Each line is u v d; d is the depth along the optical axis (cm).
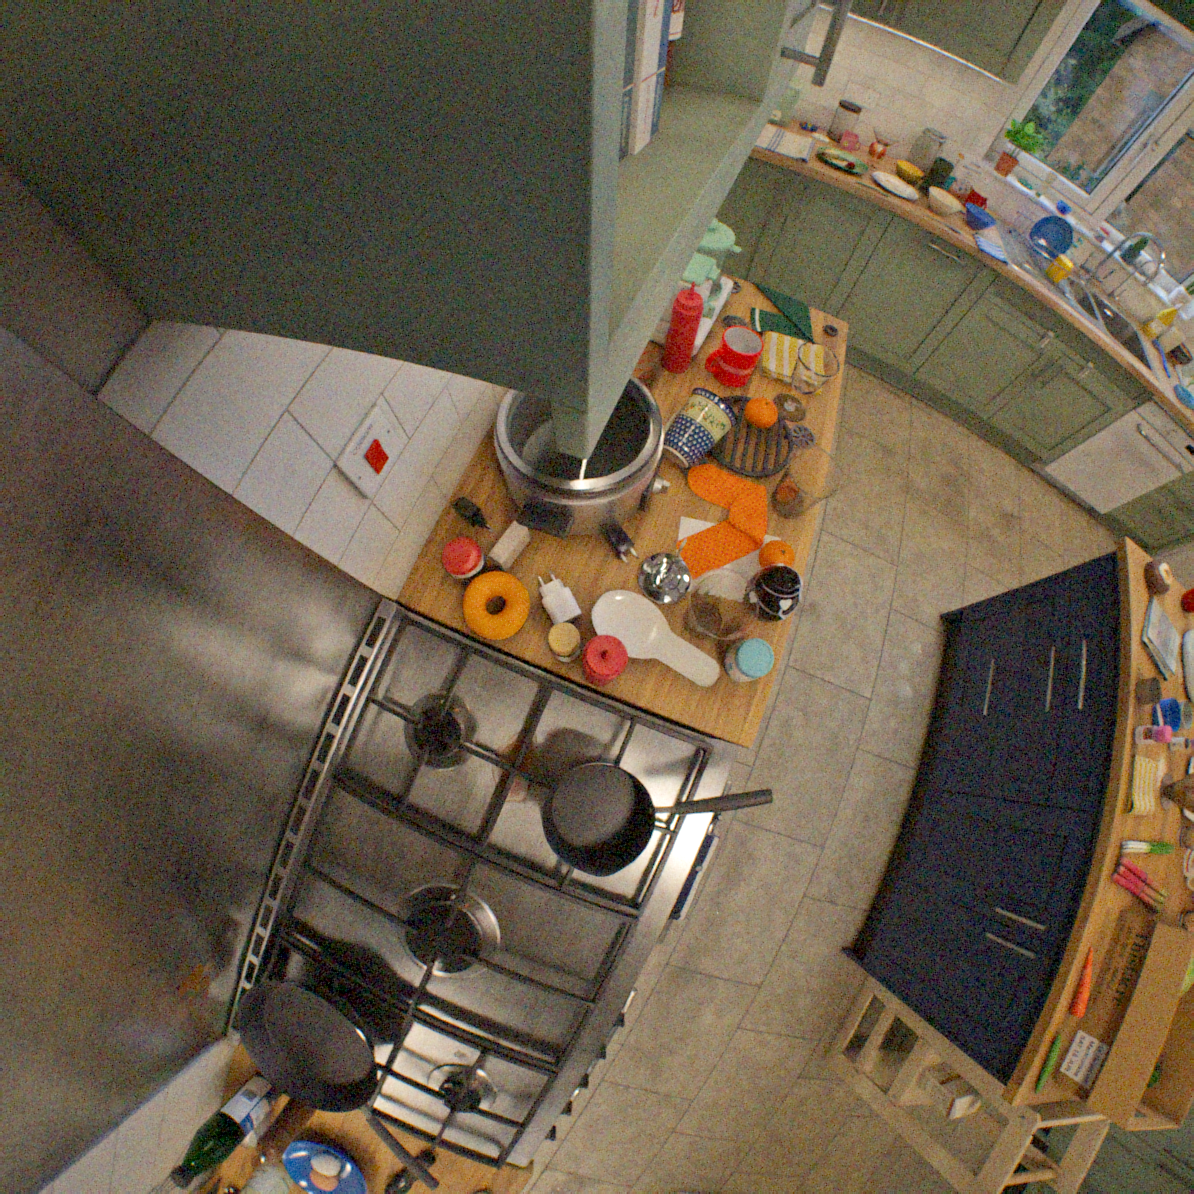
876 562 168.1
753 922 133.6
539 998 54.2
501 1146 45.2
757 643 61.3
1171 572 148.6
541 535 72.3
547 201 8.0
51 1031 16.2
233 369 26.6
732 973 128.4
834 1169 96.0
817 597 164.2
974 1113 67.9
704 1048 119.7
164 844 32.5
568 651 57.8
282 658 46.9
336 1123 44.3
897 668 156.9
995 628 126.2
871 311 159.0
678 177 18.0
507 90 5.6
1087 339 105.2
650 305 17.8
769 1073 114.9
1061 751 81.2
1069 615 92.8
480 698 66.3
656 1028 122.7
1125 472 137.0
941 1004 76.1
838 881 136.5
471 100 5.9
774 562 66.8
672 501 74.0
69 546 18.9
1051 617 100.6
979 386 159.6
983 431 184.9
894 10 59.4
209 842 39.8
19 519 14.9
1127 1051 31.2
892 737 150.1
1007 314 121.1
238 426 29.5
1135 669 65.6
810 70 102.8
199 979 38.8
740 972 128.4
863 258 137.6
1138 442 120.4
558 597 66.6
